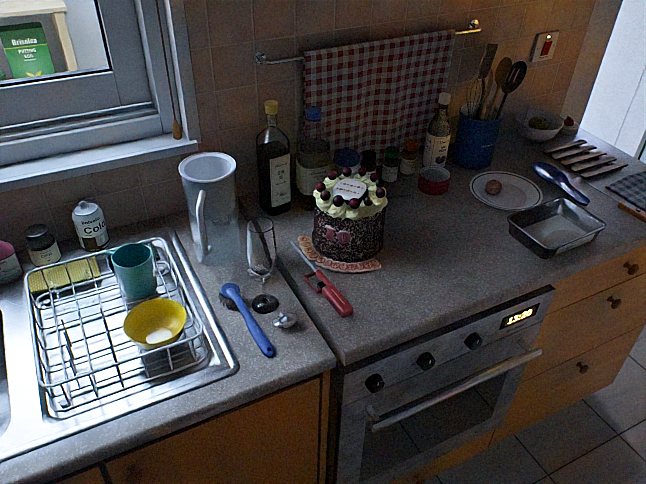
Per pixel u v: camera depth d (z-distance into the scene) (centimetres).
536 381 171.2
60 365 106.2
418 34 144.2
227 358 107.8
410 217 146.5
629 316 176.3
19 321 113.8
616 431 203.2
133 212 139.5
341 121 147.2
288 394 111.8
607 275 151.2
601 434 202.0
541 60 174.5
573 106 198.3
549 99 188.8
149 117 133.9
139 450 100.0
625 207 150.9
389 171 155.9
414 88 152.5
